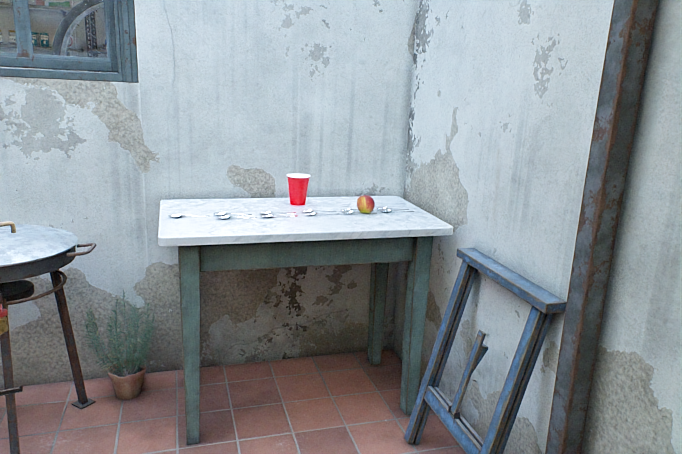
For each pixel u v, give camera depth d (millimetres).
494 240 1849
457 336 2114
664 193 1212
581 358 1379
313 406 2249
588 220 1316
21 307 2239
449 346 1972
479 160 1924
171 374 2442
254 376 2452
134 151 2208
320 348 2648
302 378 2451
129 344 2165
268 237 1837
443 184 2185
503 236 1798
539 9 1597
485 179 1891
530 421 1695
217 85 2231
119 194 2232
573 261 1369
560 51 1516
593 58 1401
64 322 2070
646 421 1280
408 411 2214
